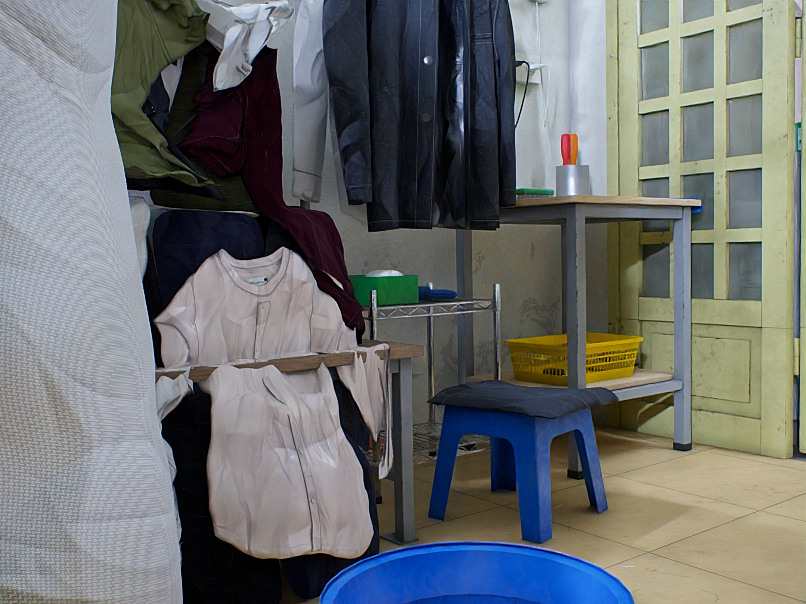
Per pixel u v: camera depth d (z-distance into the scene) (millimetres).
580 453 1919
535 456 1702
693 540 1684
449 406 1849
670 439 2582
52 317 718
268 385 1450
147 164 1440
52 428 718
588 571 1207
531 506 1700
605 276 2760
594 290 2800
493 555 1299
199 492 1356
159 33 1461
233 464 1350
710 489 2038
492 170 2113
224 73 1524
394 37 1925
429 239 2489
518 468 1725
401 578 1268
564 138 2652
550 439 1745
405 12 1965
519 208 2269
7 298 686
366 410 1596
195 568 1337
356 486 1508
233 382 1409
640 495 2001
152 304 1425
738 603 1381
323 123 2033
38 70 754
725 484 2078
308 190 2007
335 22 1848
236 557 1359
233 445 1356
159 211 1988
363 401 1594
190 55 1594
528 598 1261
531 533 1696
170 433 1354
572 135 2671
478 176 2116
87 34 813
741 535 1707
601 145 2746
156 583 822
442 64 2110
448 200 2192
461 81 2166
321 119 2024
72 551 727
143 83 1447
